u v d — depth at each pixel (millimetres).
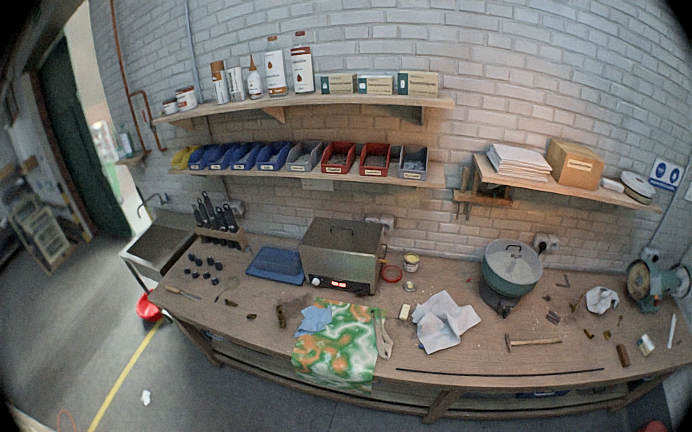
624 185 737
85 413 1140
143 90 1150
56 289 2256
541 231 1125
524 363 840
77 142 2268
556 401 1129
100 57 1085
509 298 1025
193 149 1271
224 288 1278
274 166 1081
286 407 1528
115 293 2313
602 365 713
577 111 757
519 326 984
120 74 1151
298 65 851
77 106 1887
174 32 951
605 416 1018
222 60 931
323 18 838
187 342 1915
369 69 933
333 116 1090
